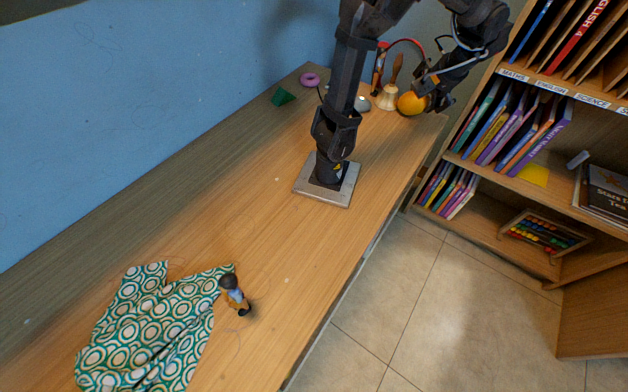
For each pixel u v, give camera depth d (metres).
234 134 0.742
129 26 0.479
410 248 1.205
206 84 0.675
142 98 0.560
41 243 0.535
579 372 0.945
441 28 0.939
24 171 0.456
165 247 0.540
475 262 1.176
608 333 0.832
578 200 0.840
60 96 0.447
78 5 0.411
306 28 0.895
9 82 0.391
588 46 0.593
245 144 0.720
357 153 0.714
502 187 1.203
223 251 0.539
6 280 0.492
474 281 1.125
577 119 0.881
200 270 0.515
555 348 0.987
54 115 0.453
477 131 0.924
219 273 0.494
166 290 0.471
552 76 0.663
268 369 0.425
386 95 0.805
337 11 0.997
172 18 0.532
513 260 1.099
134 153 0.606
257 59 0.779
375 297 1.074
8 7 0.356
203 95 0.684
